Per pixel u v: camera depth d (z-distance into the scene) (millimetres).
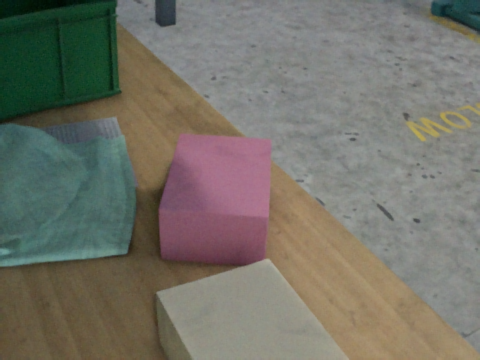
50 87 949
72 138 892
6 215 718
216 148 750
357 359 573
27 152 804
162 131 921
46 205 724
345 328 607
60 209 731
